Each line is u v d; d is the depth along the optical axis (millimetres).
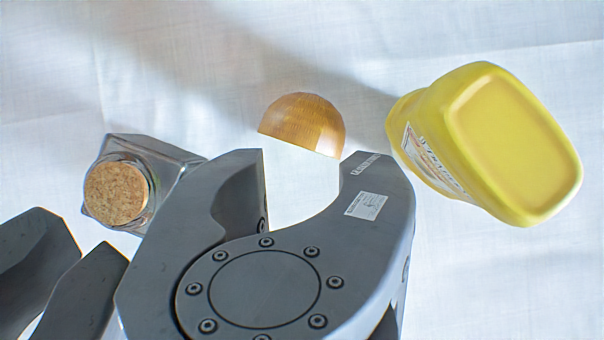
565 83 310
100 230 318
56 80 310
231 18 307
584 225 318
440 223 318
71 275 183
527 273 321
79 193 316
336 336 95
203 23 307
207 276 110
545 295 322
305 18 307
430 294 322
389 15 307
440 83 178
